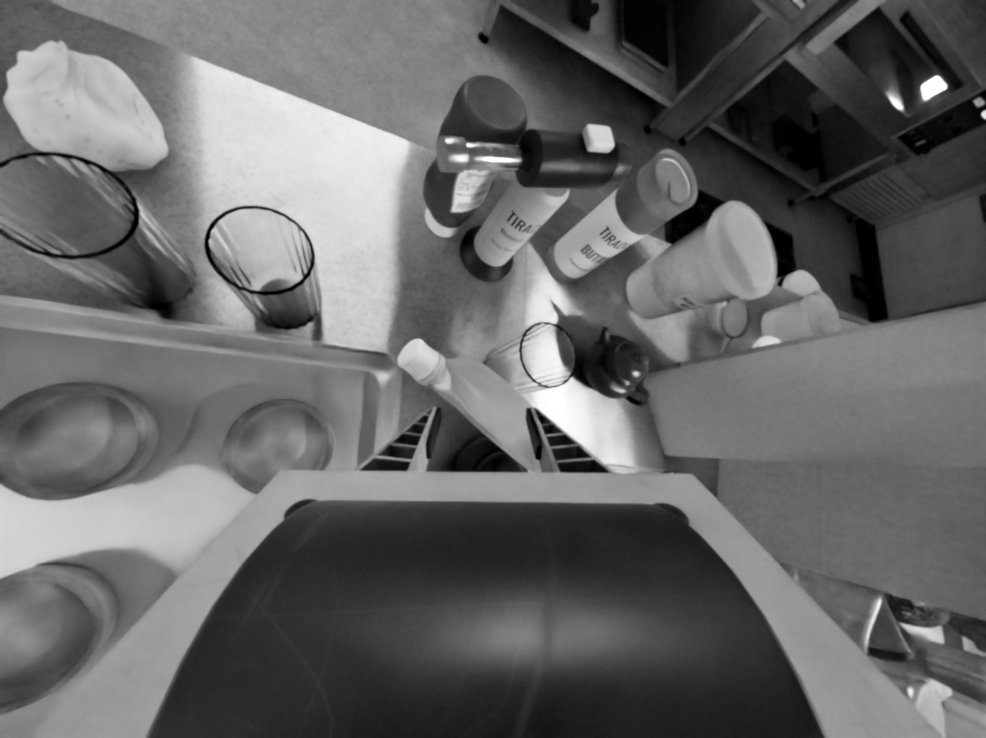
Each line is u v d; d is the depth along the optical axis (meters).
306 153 0.338
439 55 1.488
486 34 1.565
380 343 0.344
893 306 2.825
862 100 1.792
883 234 2.925
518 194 0.286
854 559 0.384
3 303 0.224
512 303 0.414
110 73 0.241
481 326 0.393
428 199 0.321
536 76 1.708
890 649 0.474
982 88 1.669
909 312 2.739
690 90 1.761
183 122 0.299
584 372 0.442
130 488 0.253
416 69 1.433
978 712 2.267
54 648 0.223
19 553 0.227
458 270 0.390
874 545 0.374
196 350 0.280
